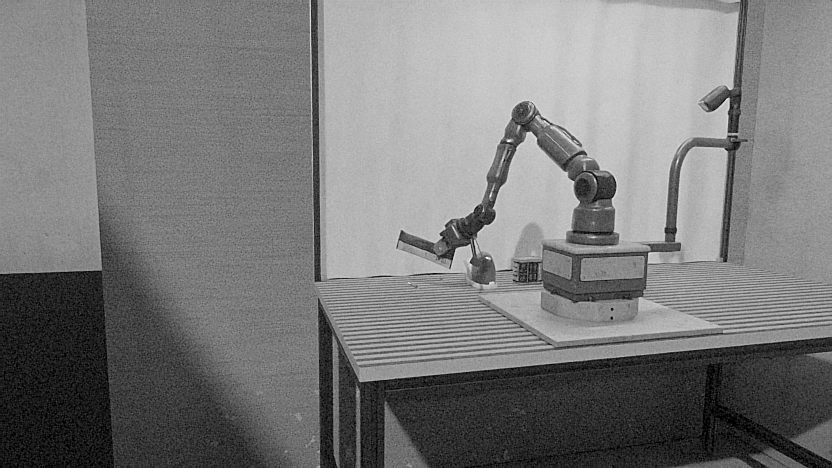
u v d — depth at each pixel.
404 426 2.161
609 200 1.411
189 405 1.952
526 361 1.181
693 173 2.239
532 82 2.012
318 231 1.835
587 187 1.396
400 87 1.892
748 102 2.361
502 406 2.255
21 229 5.910
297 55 1.895
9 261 5.919
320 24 1.795
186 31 1.803
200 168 1.865
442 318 1.432
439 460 2.216
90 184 6.016
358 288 1.761
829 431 2.099
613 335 1.251
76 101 5.886
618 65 2.097
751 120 2.376
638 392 2.408
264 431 2.029
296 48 1.891
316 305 2.018
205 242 1.898
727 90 1.570
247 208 1.917
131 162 1.811
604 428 2.388
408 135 1.913
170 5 1.782
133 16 1.761
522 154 2.044
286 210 1.950
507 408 2.261
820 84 2.101
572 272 1.355
